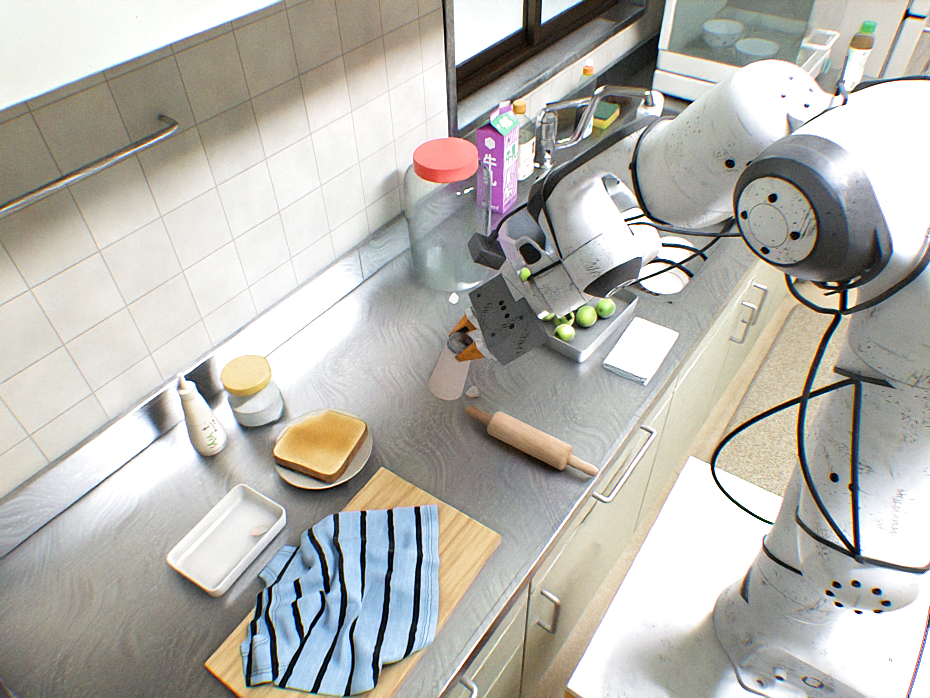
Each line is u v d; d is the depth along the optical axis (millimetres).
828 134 479
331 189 1249
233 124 1022
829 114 505
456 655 873
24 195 784
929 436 544
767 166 485
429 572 929
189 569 966
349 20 1119
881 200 465
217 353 1170
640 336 1260
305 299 1296
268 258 1192
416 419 1153
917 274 476
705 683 865
